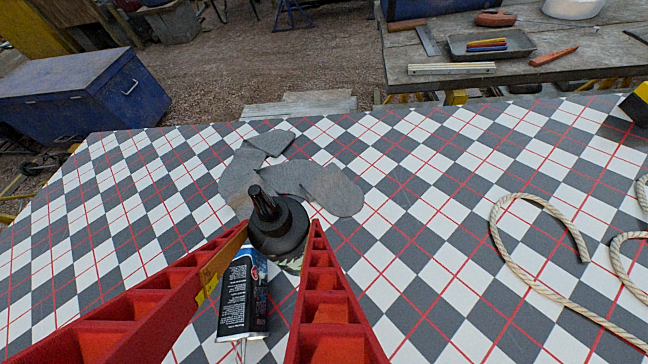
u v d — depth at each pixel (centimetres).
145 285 8.8
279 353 29.7
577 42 67.4
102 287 38.5
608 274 29.4
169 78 262.7
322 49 248.4
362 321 6.7
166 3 283.8
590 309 27.7
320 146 49.8
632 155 38.2
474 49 70.7
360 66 217.9
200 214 44.1
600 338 26.1
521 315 28.3
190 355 31.0
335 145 49.3
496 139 44.1
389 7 87.4
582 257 30.4
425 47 76.9
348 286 8.3
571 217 34.0
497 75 64.2
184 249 40.4
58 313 37.0
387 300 31.4
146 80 191.8
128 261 40.6
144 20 313.4
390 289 32.1
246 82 232.7
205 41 308.8
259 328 27.9
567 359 25.5
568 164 38.9
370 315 30.7
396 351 28.1
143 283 8.8
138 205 47.7
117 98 168.0
